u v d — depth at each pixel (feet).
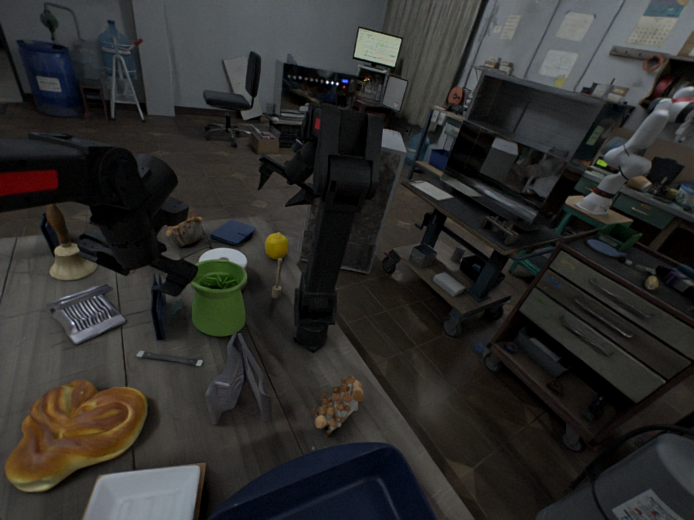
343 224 1.636
